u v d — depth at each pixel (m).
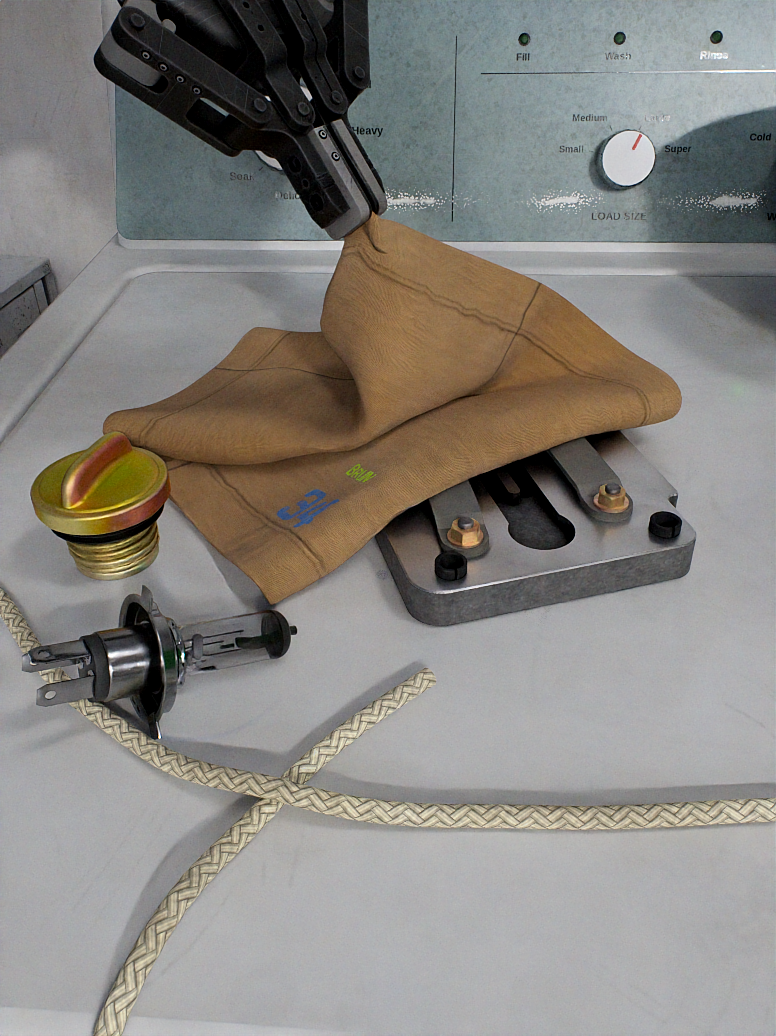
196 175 0.670
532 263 0.648
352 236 0.376
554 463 0.408
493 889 0.263
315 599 0.365
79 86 1.016
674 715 0.313
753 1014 0.234
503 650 0.340
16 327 1.012
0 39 0.995
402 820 0.275
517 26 0.627
